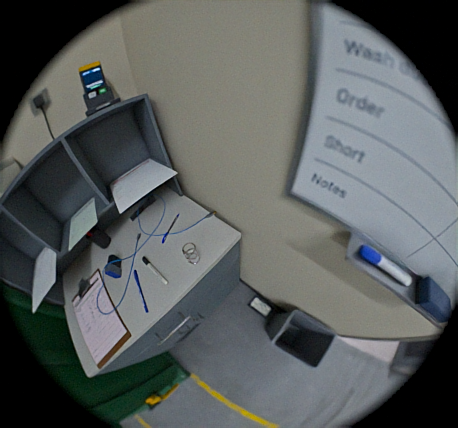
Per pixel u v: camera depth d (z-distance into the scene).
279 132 0.168
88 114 0.163
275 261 0.452
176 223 0.476
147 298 0.306
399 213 0.092
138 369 0.390
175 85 0.204
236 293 1.123
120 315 0.263
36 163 0.104
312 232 0.250
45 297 0.152
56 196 0.237
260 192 0.286
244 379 0.609
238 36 0.077
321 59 0.057
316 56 0.056
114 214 0.493
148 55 0.152
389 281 0.104
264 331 0.882
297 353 0.585
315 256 0.286
